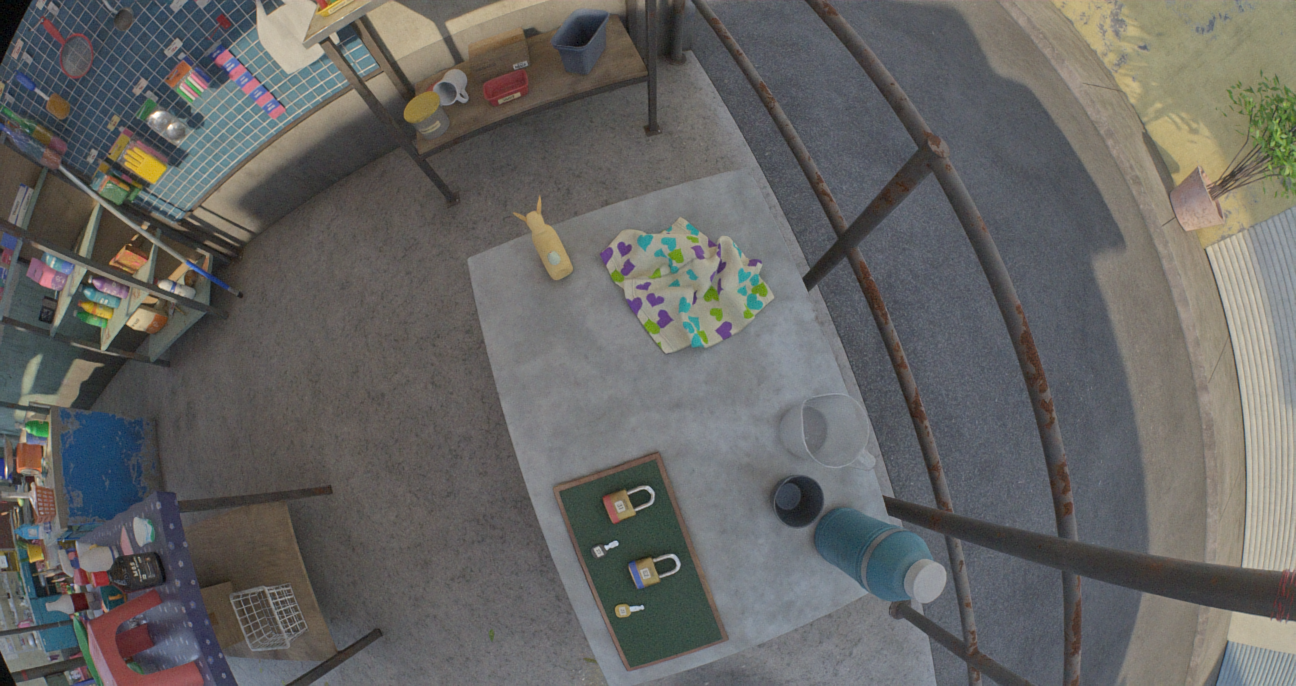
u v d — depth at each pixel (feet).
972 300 4.474
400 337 4.233
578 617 2.115
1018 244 4.666
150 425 3.669
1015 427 4.196
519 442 2.288
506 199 4.548
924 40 5.404
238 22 1.633
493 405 4.131
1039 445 4.157
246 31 1.786
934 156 1.766
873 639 3.738
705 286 2.333
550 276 2.463
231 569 2.874
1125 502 3.987
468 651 3.630
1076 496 4.025
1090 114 5.398
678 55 4.876
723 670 3.680
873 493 2.272
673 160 4.671
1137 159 4.888
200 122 2.185
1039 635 3.652
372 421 4.056
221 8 1.356
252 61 2.123
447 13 3.155
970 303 4.465
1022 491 4.049
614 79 3.692
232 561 2.896
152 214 2.486
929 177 4.780
